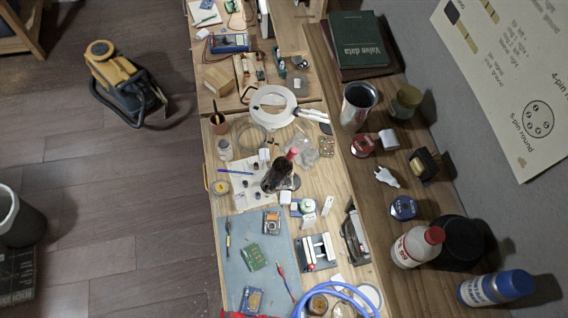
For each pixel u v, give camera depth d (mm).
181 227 2100
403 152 900
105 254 2008
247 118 1519
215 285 1967
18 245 1937
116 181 2205
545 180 604
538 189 622
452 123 834
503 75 653
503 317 738
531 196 639
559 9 528
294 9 1403
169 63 2637
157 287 1946
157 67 2614
